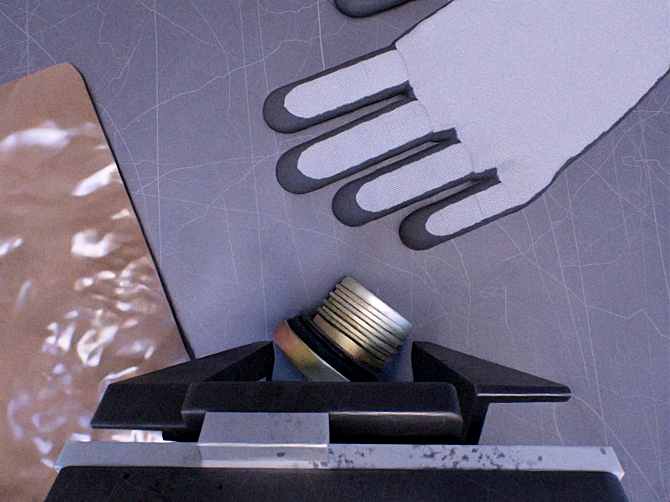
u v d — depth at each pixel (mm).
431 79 209
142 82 225
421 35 209
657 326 217
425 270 219
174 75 225
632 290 218
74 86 220
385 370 217
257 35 226
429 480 81
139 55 226
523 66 207
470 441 104
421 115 210
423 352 162
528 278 219
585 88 207
